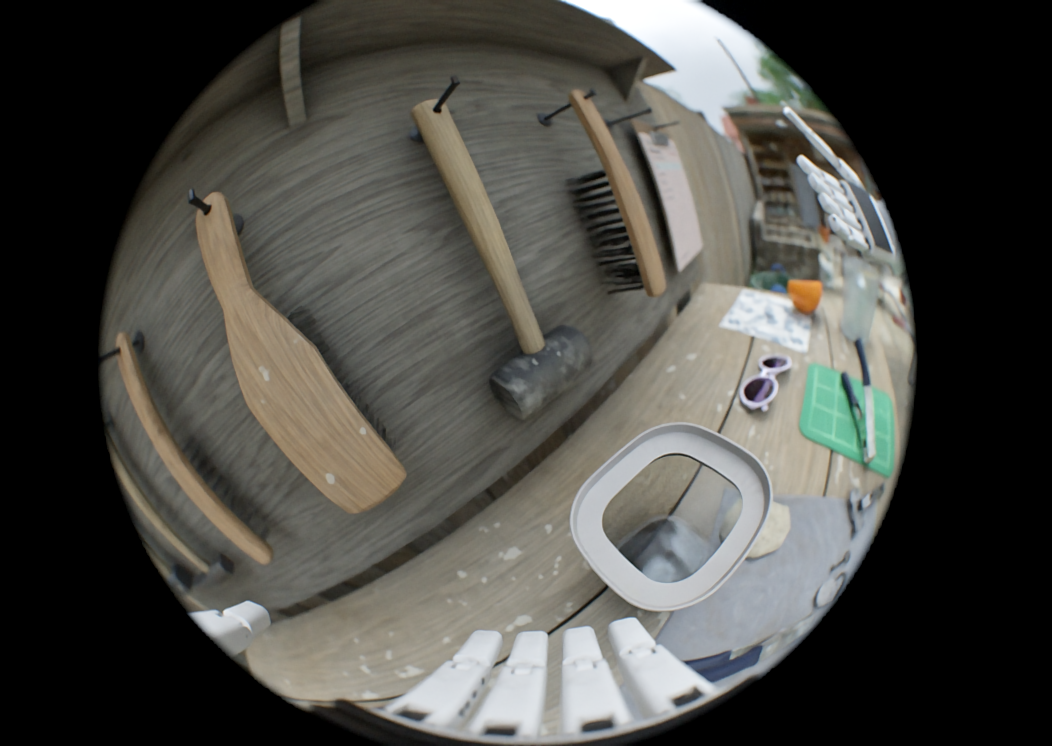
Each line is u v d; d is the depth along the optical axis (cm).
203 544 9.6
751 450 21.6
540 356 26.1
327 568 21.8
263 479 17.1
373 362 22.5
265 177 12.0
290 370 13.2
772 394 23.0
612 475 15.3
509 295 23.7
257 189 12.0
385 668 11.9
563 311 33.5
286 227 15.1
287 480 18.8
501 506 32.0
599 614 15.6
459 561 26.2
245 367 11.3
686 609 11.8
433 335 25.2
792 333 29.7
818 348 23.2
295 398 13.6
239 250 10.0
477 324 27.5
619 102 31.7
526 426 34.3
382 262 21.0
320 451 14.9
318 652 11.5
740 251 146.1
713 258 96.5
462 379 27.9
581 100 18.9
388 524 26.1
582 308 35.3
